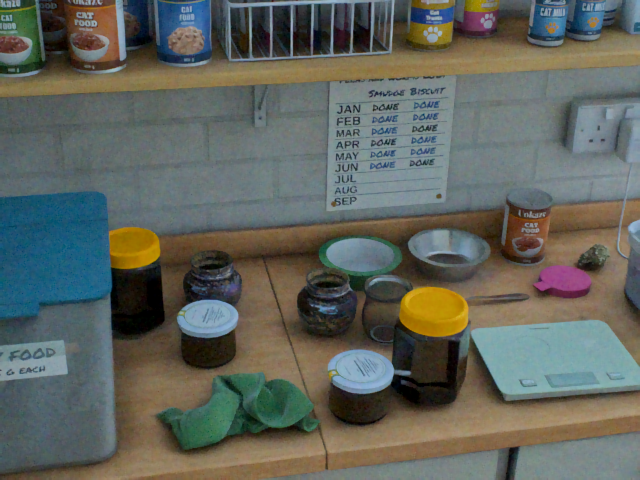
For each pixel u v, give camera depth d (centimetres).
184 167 157.5
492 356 138.2
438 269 158.5
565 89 165.1
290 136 158.8
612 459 135.5
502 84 162.3
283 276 160.7
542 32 141.7
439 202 170.0
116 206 158.2
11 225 122.4
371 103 158.7
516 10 156.7
